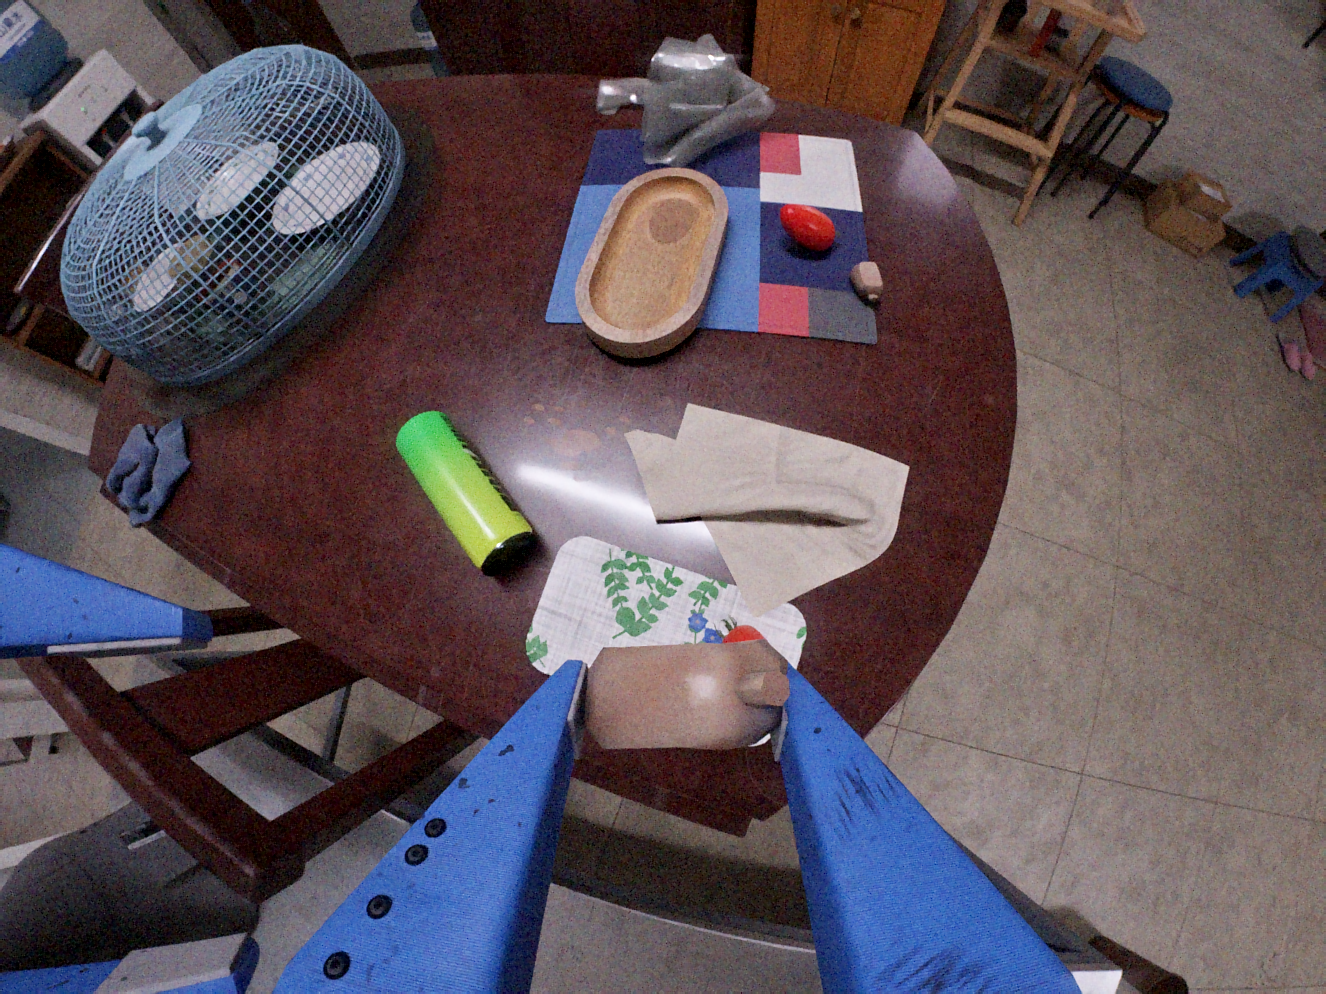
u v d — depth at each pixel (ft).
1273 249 3.419
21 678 3.348
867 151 1.611
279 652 1.535
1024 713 3.215
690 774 1.131
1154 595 3.305
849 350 1.386
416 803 3.417
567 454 1.367
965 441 1.287
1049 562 3.491
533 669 1.227
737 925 1.238
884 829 0.205
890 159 1.594
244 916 1.186
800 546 1.249
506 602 1.277
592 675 0.325
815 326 1.404
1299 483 3.344
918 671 1.145
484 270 1.577
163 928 0.917
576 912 1.223
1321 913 2.150
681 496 1.251
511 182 1.694
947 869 0.178
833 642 1.185
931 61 4.269
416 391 1.471
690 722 0.255
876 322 1.404
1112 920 2.634
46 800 3.537
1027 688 3.262
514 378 1.449
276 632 3.872
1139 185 4.272
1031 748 3.137
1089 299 4.090
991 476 1.254
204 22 5.289
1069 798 2.986
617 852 3.236
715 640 1.205
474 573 1.304
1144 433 3.679
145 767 0.735
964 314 1.393
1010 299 4.142
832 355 1.385
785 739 0.294
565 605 1.257
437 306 1.555
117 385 1.694
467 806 0.224
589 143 1.720
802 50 3.996
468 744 1.641
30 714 3.177
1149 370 3.836
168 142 1.067
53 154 2.404
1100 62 3.058
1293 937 2.163
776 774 1.114
